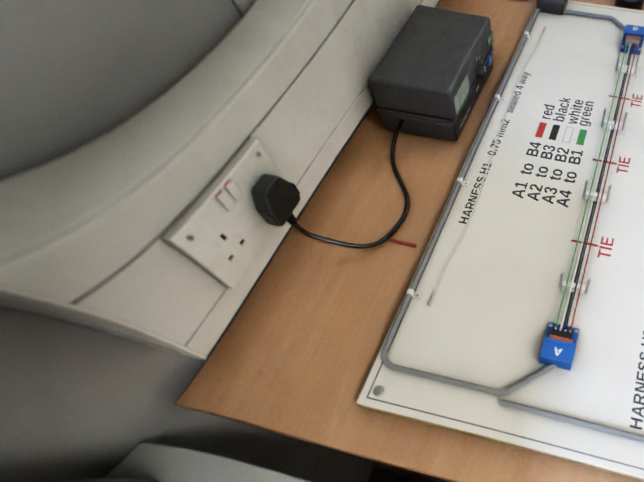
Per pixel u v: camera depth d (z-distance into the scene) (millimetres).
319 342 524
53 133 387
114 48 411
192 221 404
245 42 471
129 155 391
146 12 429
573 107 701
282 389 496
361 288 559
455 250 567
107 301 372
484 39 686
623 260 562
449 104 618
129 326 388
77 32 398
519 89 722
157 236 394
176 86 434
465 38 659
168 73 437
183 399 490
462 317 521
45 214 358
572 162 643
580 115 692
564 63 758
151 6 432
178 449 465
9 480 427
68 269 352
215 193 420
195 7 458
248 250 476
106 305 372
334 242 557
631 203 607
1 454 416
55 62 389
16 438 417
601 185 622
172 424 510
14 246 344
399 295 555
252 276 502
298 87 505
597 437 456
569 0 854
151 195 381
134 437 479
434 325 516
